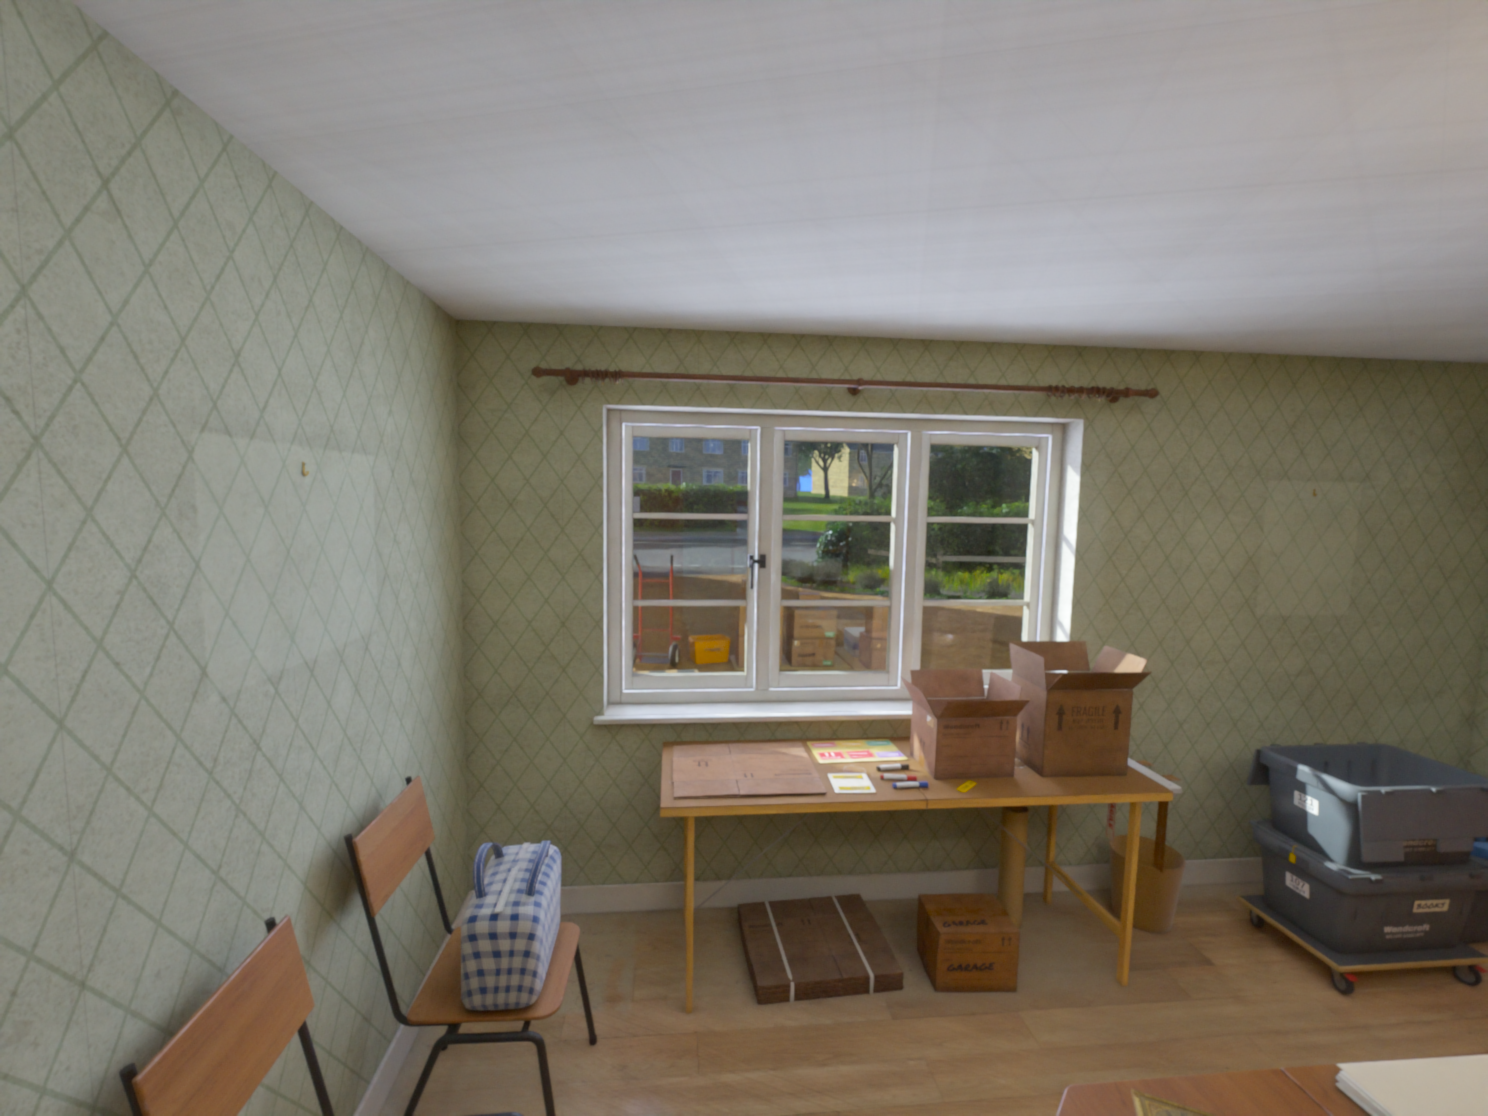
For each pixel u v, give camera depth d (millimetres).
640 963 2384
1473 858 2591
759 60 962
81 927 892
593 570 2542
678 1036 2063
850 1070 1949
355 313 1648
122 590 955
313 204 1453
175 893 1061
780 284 1957
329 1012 1546
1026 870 2837
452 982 1686
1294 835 2475
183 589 1074
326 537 1517
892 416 2693
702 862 2702
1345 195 1346
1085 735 2315
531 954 1576
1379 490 2844
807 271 1843
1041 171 1269
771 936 2444
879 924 2625
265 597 1291
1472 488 2888
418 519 2067
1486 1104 1031
